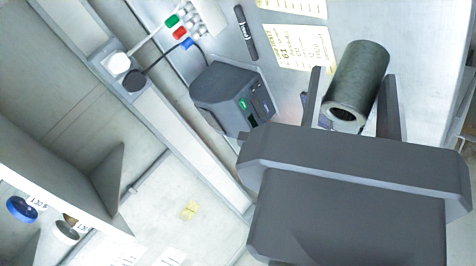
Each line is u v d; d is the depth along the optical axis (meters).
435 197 0.106
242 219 1.363
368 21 0.347
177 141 0.858
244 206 1.266
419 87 0.369
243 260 1.483
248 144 0.140
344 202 0.111
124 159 0.792
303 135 0.127
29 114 0.574
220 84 0.685
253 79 0.650
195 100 0.689
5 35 0.485
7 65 0.509
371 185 0.112
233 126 0.708
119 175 0.675
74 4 0.531
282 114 0.759
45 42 0.546
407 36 0.323
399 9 0.303
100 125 0.705
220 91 0.666
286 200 0.115
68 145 0.663
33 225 0.661
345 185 0.115
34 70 0.551
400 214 0.105
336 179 0.116
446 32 0.282
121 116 0.738
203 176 1.001
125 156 0.790
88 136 0.693
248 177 0.145
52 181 0.486
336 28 0.396
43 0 0.487
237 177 1.206
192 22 0.545
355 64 0.164
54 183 0.486
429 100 0.373
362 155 0.118
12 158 0.415
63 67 0.592
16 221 0.625
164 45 0.715
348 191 0.113
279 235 0.108
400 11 0.304
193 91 0.714
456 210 0.112
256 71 0.661
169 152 0.871
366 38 0.372
